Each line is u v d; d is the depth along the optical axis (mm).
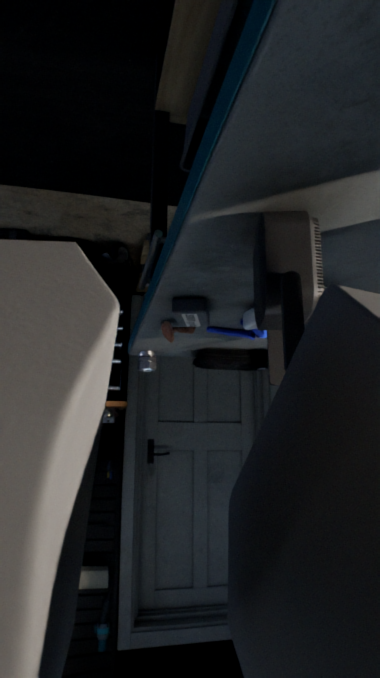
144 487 2725
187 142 1030
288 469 69
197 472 2814
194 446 2847
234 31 897
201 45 936
